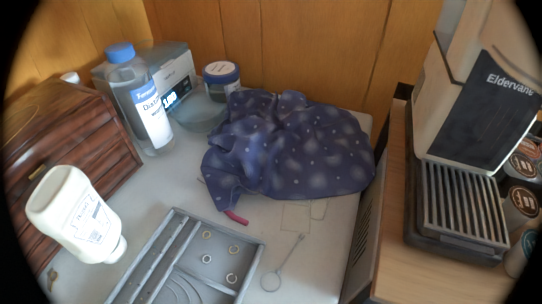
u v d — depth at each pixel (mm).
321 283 285
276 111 528
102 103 309
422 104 323
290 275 293
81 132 291
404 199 292
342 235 331
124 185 389
